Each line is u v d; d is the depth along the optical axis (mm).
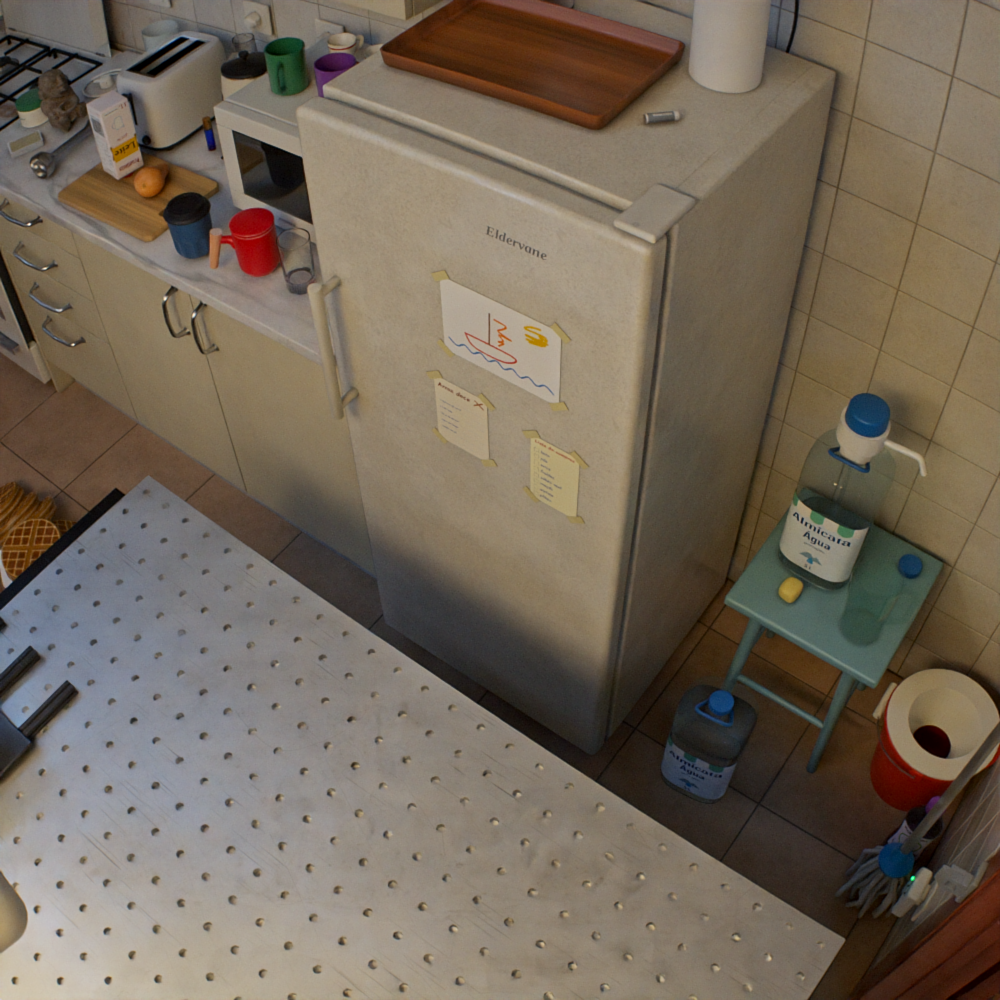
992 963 1559
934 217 1689
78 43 2766
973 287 1731
